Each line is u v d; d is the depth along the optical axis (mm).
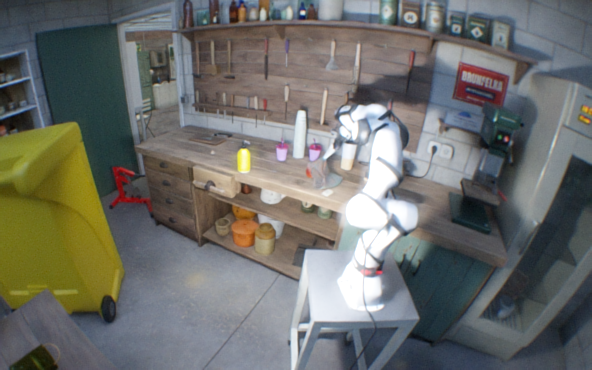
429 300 1337
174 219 2475
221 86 2255
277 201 2121
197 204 2229
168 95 7652
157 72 7586
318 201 1476
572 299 1103
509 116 853
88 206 1623
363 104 1665
